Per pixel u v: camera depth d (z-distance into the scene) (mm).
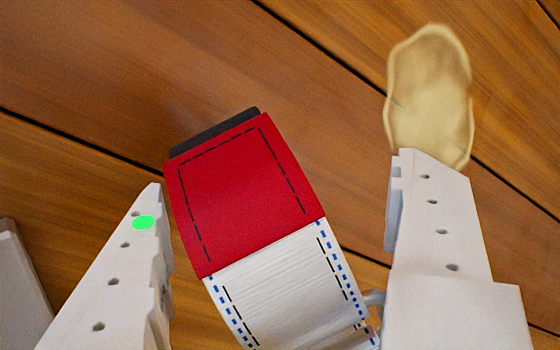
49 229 161
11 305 146
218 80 177
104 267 88
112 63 158
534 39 259
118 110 162
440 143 242
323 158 210
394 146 228
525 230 303
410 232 90
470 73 241
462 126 248
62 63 150
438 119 237
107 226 171
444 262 83
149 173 173
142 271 87
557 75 277
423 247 86
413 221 93
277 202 89
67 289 169
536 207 303
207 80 175
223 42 174
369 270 242
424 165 112
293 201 89
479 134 256
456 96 240
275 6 180
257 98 187
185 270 190
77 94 155
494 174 278
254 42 180
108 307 80
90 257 170
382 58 211
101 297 82
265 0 177
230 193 92
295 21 186
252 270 88
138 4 157
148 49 162
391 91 218
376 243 240
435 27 221
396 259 84
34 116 150
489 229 283
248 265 88
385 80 215
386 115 220
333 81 202
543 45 264
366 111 215
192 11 166
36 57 146
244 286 88
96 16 152
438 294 64
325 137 207
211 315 202
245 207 90
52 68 149
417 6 213
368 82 214
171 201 96
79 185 162
